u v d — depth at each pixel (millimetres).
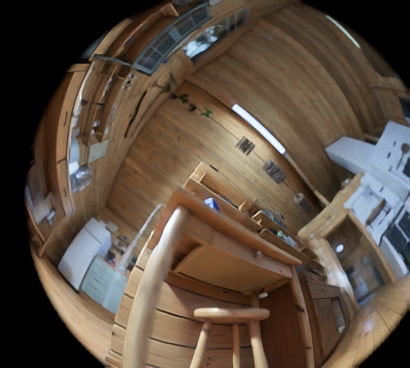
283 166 3270
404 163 645
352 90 1630
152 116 2190
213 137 2680
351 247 3507
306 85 2279
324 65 1515
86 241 1140
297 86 2410
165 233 297
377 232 1234
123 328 190
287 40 1277
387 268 738
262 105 2736
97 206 1877
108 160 1652
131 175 2382
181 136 2500
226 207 1089
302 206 2664
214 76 2257
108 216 2240
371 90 1126
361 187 2034
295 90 2527
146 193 2578
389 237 754
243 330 521
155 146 2398
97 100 547
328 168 3767
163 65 1139
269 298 699
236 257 432
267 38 1429
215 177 1427
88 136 746
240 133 2800
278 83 2529
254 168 3084
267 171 2290
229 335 455
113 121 1185
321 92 2243
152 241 529
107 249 1723
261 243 518
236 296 719
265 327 543
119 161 2081
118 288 1177
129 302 309
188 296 535
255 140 2924
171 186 2702
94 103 511
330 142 3287
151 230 2790
